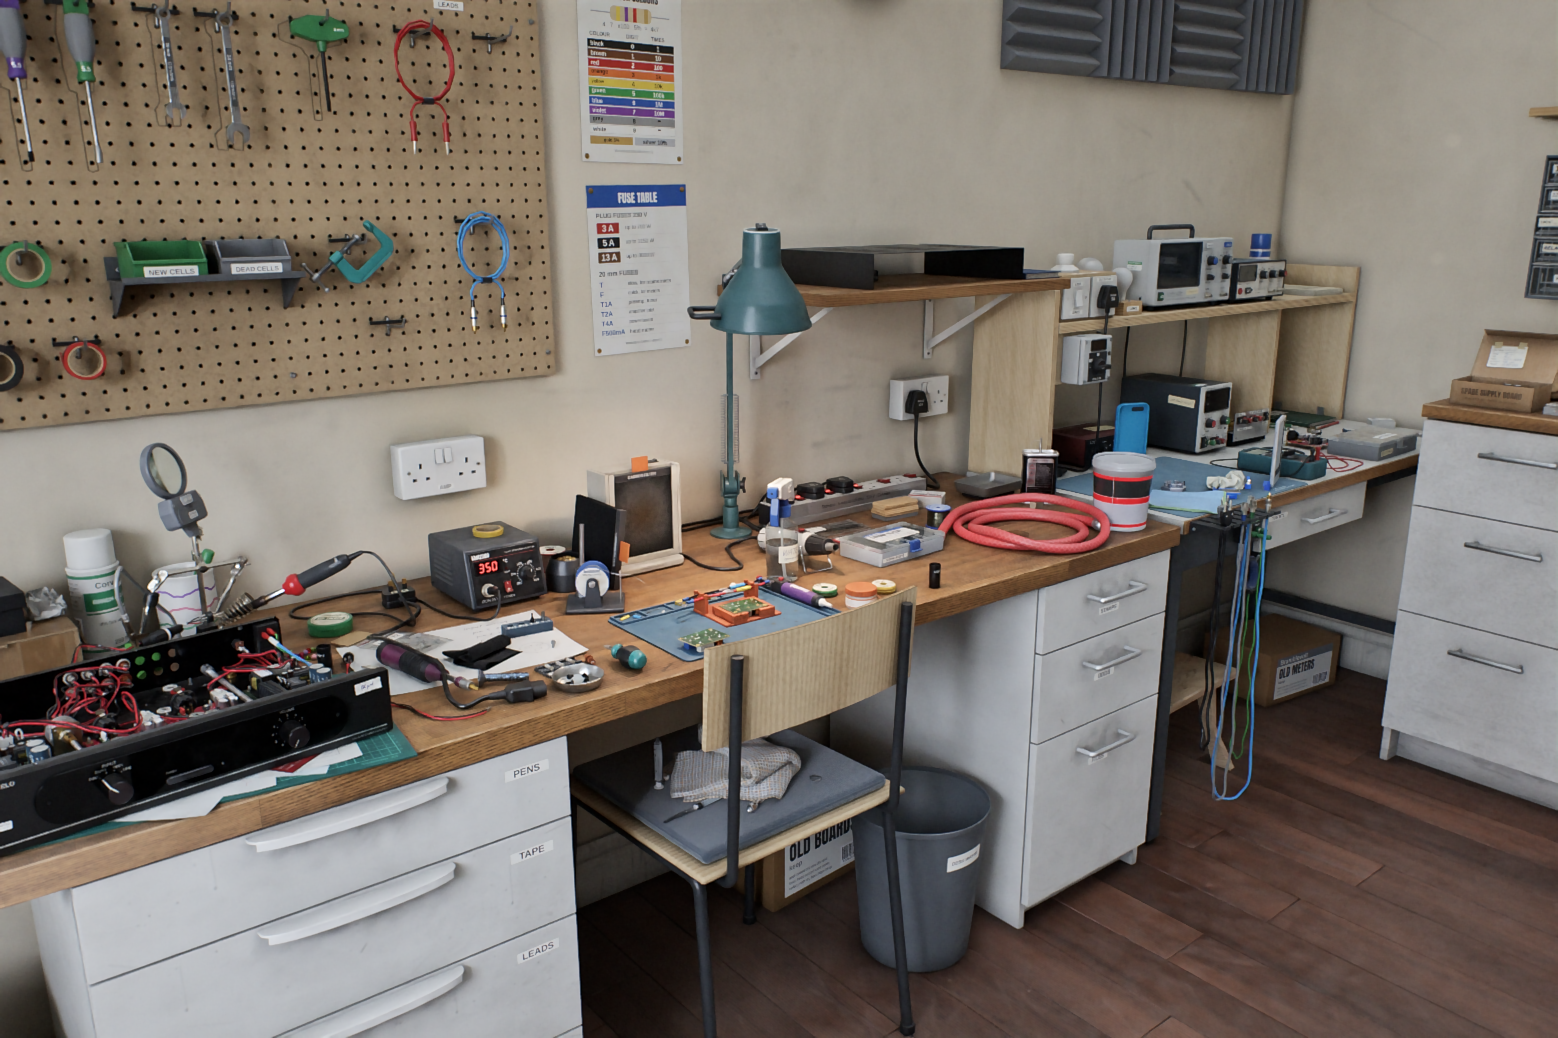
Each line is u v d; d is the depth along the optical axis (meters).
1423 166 3.191
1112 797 2.390
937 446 2.782
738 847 1.669
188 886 1.267
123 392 1.676
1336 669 3.567
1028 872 2.261
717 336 2.325
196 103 1.660
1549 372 2.699
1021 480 2.513
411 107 1.846
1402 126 3.215
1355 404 3.438
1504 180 3.047
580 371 2.151
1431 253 3.212
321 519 1.911
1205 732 2.974
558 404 2.137
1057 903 2.392
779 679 1.652
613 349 2.183
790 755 1.904
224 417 1.788
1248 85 3.218
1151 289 2.780
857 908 2.375
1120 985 2.144
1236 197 3.346
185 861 1.260
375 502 1.961
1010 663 2.206
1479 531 2.712
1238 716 3.247
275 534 1.870
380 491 1.963
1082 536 2.220
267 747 1.330
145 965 1.261
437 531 2.040
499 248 2.007
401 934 1.440
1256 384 3.242
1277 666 3.288
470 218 1.937
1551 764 2.676
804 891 2.416
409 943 1.450
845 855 2.488
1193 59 3.050
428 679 1.579
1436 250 3.201
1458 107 3.101
